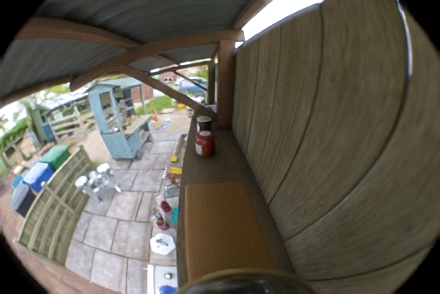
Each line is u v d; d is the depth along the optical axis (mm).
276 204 271
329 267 79
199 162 473
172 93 590
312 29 102
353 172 98
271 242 217
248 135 457
